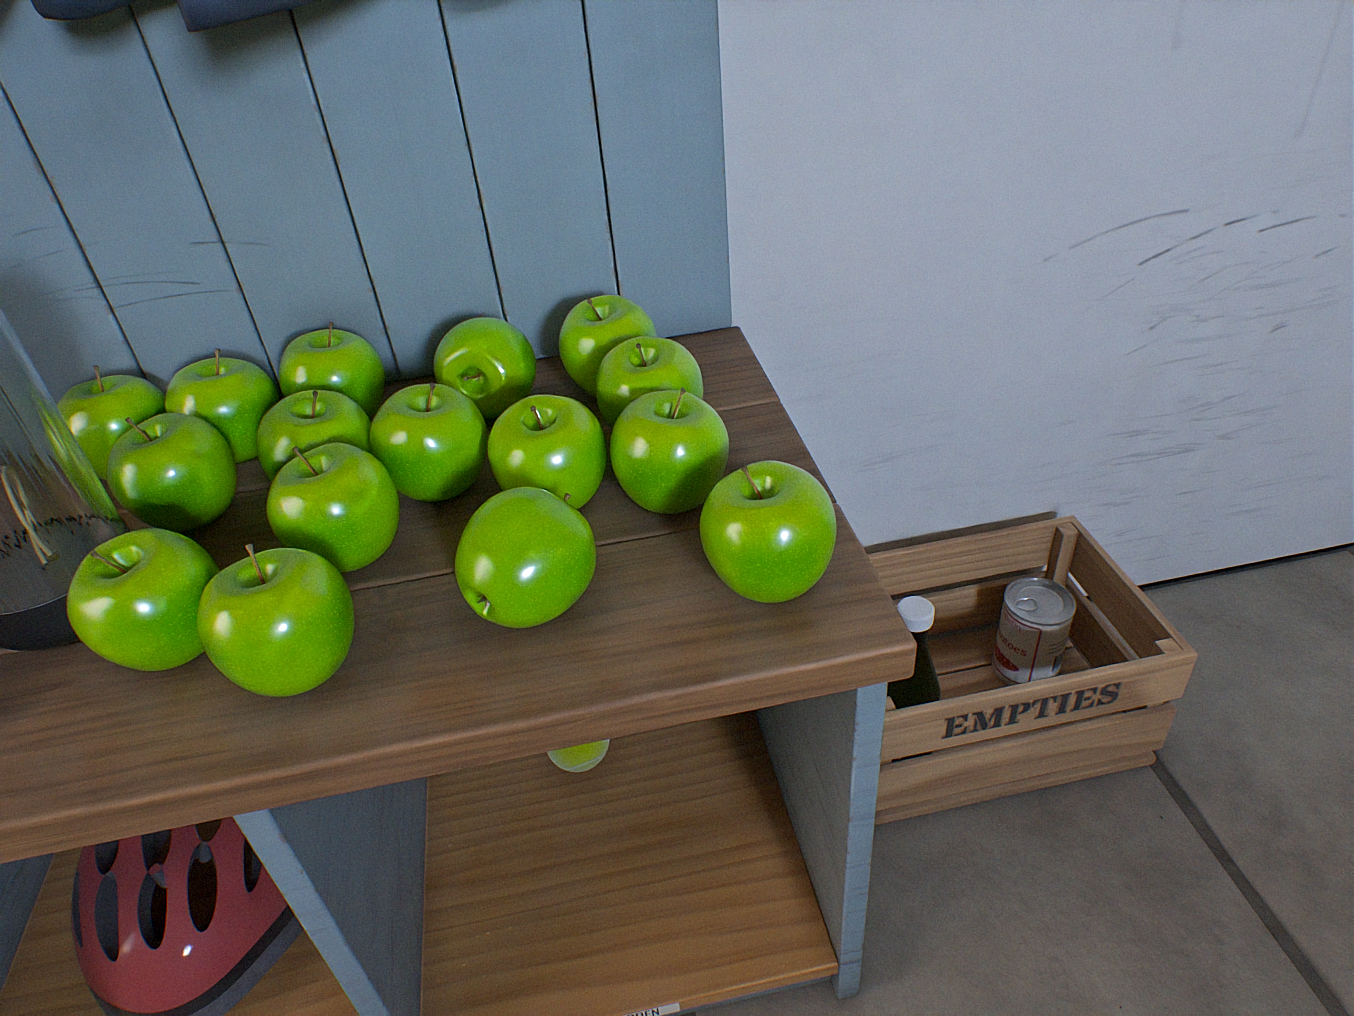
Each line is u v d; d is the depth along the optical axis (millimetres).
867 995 807
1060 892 866
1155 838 901
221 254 712
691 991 760
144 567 503
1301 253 919
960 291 871
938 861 901
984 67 751
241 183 684
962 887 878
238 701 521
